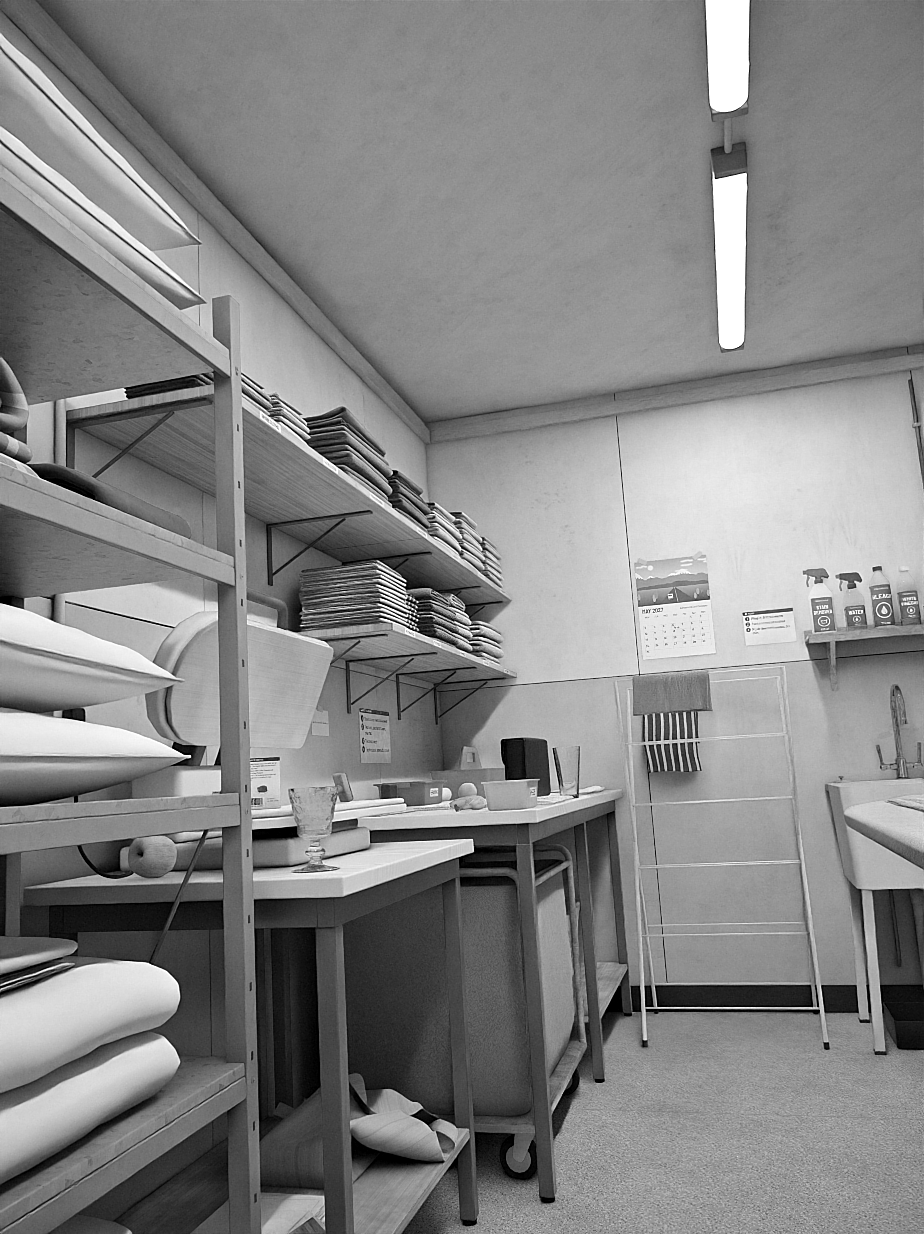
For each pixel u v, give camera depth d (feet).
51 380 5.516
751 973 12.491
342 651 10.017
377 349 12.201
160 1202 6.072
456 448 14.628
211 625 6.019
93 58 7.142
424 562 11.195
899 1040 10.473
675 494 13.633
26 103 4.068
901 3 7.081
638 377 13.564
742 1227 6.680
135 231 5.019
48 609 6.100
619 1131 8.590
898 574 12.692
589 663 13.624
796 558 13.068
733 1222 6.761
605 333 12.137
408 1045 7.980
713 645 13.191
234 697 5.081
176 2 6.683
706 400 13.640
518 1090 7.725
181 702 5.913
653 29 7.187
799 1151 7.915
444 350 12.344
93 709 6.430
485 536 14.306
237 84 7.491
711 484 13.517
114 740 4.199
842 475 13.059
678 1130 8.530
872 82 7.894
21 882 5.634
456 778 12.585
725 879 12.736
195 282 8.350
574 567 13.877
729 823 12.821
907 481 12.825
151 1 6.662
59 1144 3.575
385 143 8.286
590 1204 7.176
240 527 5.284
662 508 13.655
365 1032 8.090
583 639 13.695
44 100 4.133
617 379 13.590
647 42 7.312
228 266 8.985
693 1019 12.225
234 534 5.219
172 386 6.341
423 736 13.206
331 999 5.064
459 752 13.949
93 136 4.463
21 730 3.688
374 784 10.822
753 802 12.778
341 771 10.351
